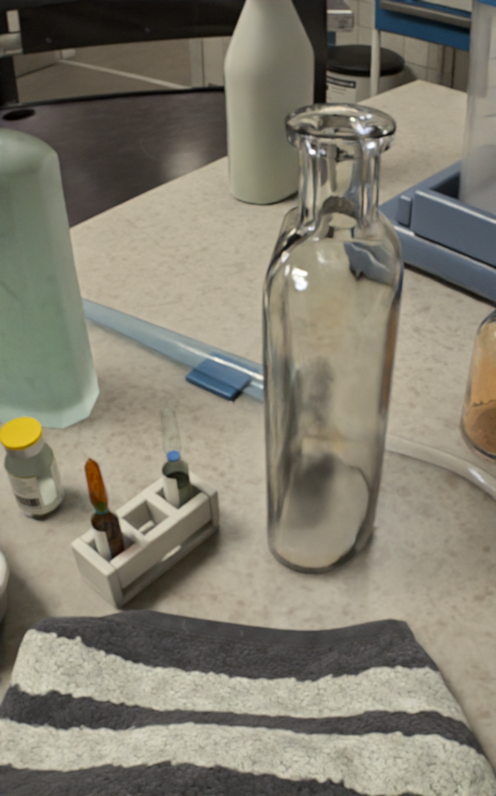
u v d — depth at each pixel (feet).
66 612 1.008
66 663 0.878
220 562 1.070
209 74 10.657
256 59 1.620
